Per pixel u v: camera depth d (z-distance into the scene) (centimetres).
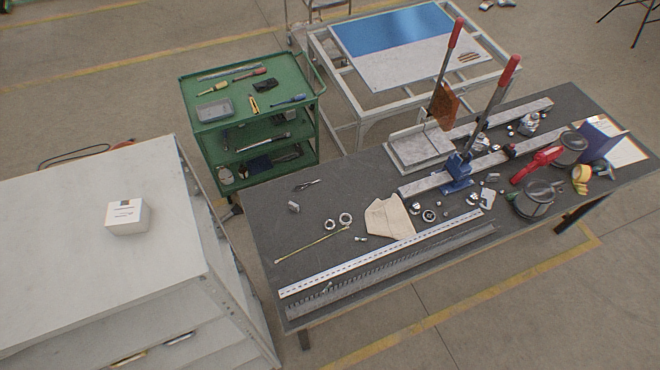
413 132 188.3
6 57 351.7
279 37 379.6
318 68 354.1
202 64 353.2
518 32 394.4
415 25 260.9
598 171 183.7
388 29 257.5
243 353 163.2
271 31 384.9
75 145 294.8
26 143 294.7
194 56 359.5
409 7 273.4
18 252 77.7
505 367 212.4
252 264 243.1
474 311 229.6
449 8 283.0
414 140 187.6
